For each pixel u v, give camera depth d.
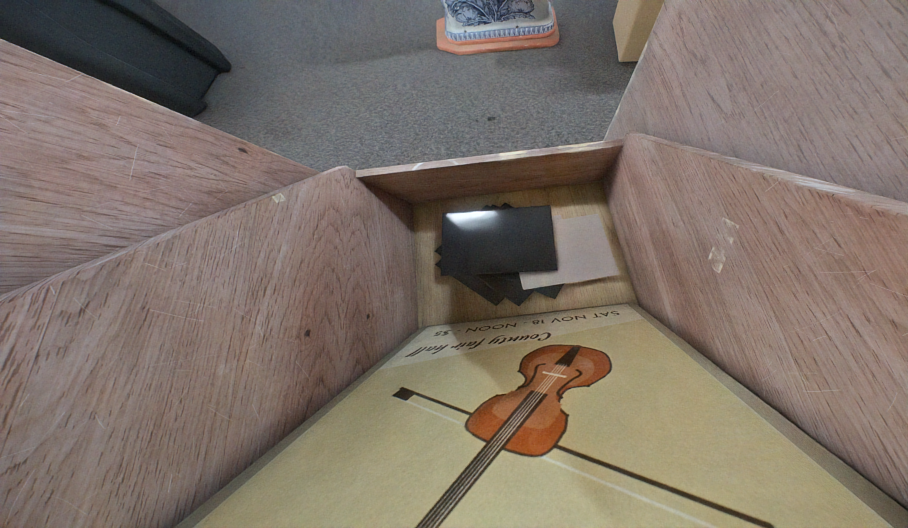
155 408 0.172
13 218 0.153
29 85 0.167
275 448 0.222
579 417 0.216
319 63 1.213
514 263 0.495
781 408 0.205
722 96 0.240
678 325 0.354
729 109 0.235
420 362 0.352
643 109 0.392
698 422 0.197
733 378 0.247
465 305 0.519
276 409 0.240
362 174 0.417
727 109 0.237
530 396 0.252
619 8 1.095
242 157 0.284
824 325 0.159
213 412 0.198
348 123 1.102
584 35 1.199
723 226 0.228
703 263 0.268
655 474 0.161
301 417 0.261
